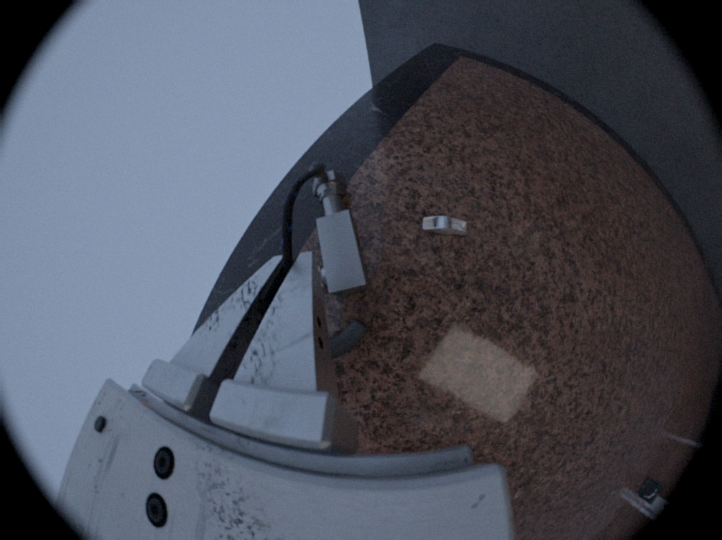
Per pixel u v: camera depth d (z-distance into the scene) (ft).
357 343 0.525
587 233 0.456
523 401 0.394
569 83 0.654
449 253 0.539
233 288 0.636
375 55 1.519
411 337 0.505
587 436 0.275
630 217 0.403
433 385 0.464
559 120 0.578
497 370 0.438
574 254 0.456
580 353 0.379
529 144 0.575
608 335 0.357
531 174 0.546
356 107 0.755
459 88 0.704
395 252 0.566
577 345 0.389
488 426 0.399
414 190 0.602
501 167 0.572
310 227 0.635
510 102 0.643
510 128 0.606
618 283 0.382
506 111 0.631
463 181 0.582
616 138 0.486
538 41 0.546
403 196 0.603
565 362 0.389
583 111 0.570
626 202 0.420
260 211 0.691
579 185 0.496
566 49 0.437
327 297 0.568
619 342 0.332
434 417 0.439
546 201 0.515
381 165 0.645
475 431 0.403
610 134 0.501
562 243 0.474
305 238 0.628
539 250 0.488
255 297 0.236
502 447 0.366
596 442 0.247
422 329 0.505
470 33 0.836
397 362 0.496
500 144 0.594
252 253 0.653
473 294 0.502
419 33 1.064
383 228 0.589
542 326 0.437
